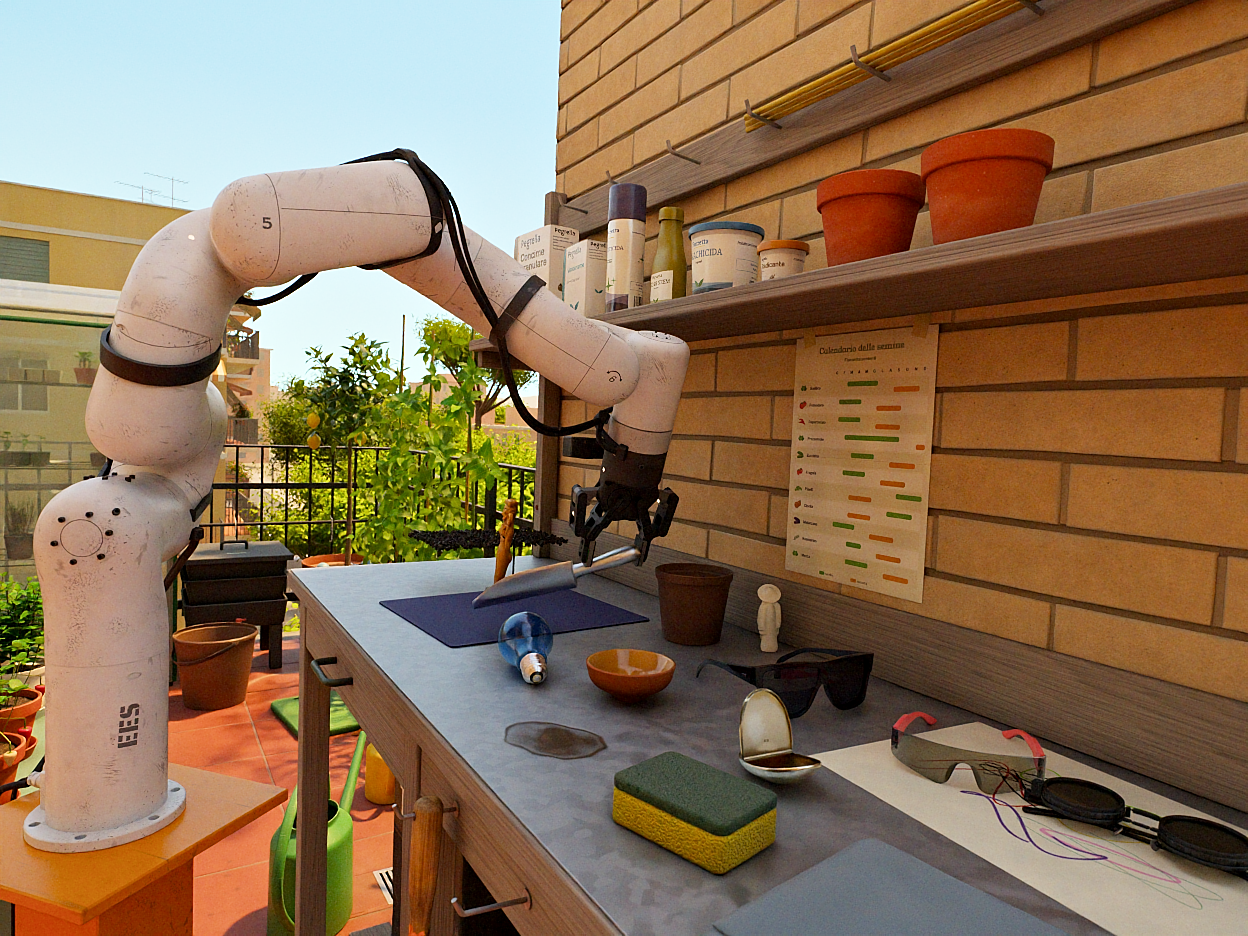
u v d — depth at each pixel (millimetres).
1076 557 705
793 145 981
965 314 802
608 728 699
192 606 3250
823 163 971
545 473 1563
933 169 665
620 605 1183
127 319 672
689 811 488
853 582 924
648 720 722
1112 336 680
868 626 886
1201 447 622
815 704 783
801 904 436
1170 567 641
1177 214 473
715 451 1151
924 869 479
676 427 1236
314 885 1371
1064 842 530
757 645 991
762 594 960
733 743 677
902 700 805
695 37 1199
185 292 683
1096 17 669
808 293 743
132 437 676
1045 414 730
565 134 1573
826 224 780
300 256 658
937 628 809
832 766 637
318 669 1063
